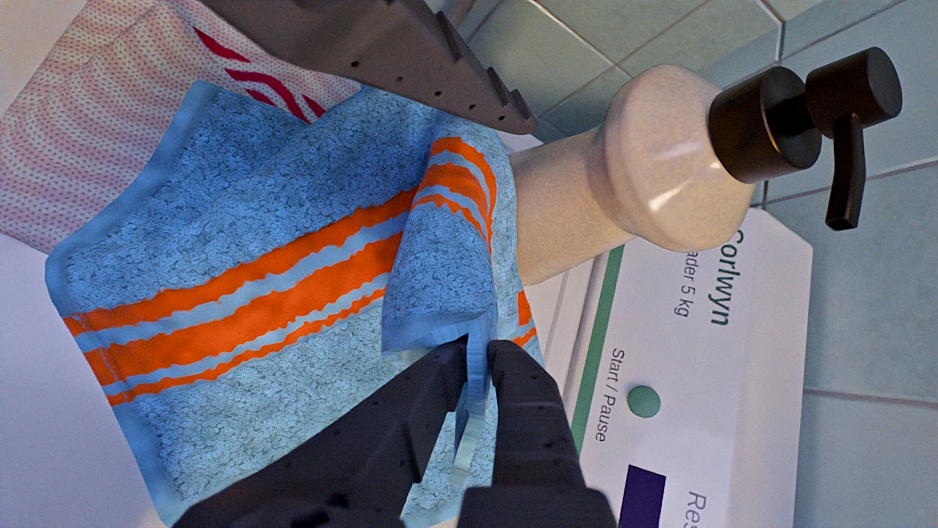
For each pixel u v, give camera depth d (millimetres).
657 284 284
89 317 151
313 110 215
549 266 216
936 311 250
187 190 176
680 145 139
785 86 130
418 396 94
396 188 198
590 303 290
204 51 190
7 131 156
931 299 253
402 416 88
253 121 182
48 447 159
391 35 81
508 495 55
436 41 86
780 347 275
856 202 105
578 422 264
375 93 199
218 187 180
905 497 231
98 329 154
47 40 175
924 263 263
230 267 156
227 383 173
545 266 217
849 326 282
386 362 197
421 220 151
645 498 243
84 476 163
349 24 75
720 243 157
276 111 190
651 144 141
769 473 253
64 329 166
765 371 265
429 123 204
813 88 117
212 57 193
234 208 155
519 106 119
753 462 248
